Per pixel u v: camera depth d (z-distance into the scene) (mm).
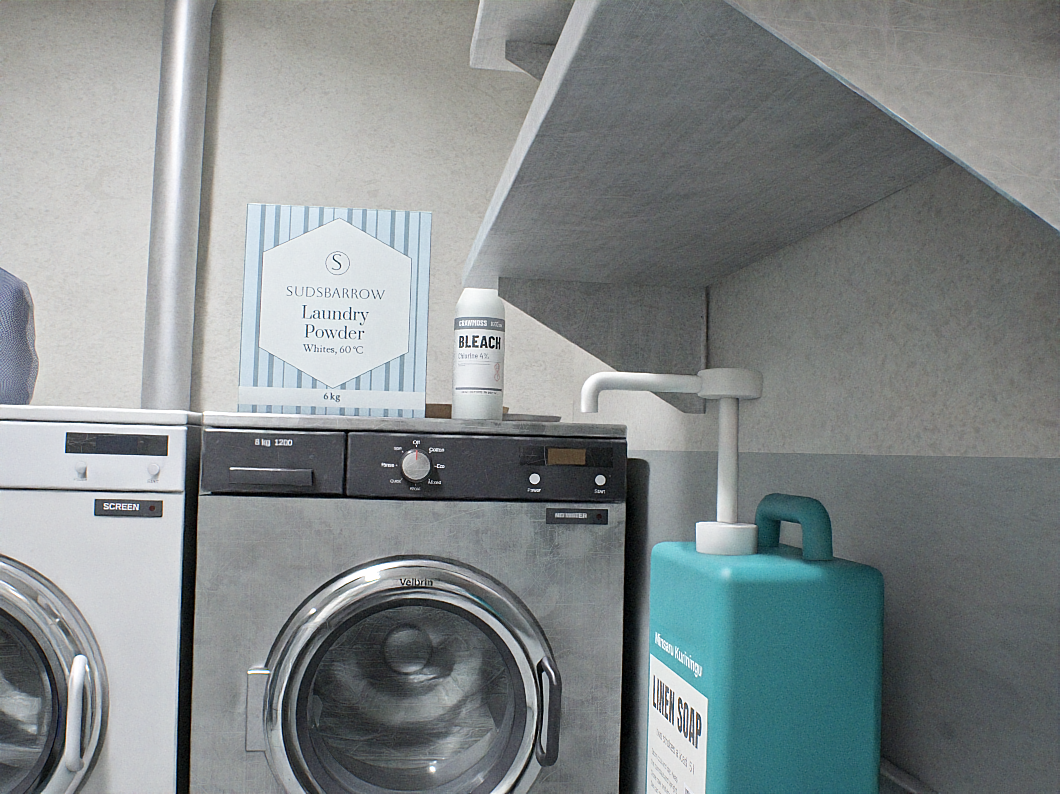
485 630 1426
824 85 557
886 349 797
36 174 2019
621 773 1621
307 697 1386
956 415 692
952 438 696
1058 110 420
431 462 1431
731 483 736
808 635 651
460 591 1404
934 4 413
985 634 647
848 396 862
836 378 887
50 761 1309
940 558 706
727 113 611
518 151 745
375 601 1389
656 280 1222
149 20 2071
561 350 2176
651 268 1143
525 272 1192
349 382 1470
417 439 1449
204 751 1383
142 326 2039
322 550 1423
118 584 1376
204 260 2065
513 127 2184
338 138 2122
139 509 1383
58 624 1321
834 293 896
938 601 706
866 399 828
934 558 714
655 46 512
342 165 2121
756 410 1081
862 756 653
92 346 2021
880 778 729
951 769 677
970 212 682
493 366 1506
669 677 746
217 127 2083
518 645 1414
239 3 2103
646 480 1534
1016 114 416
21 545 1357
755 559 693
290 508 1419
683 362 1260
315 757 1382
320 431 1432
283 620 1409
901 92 408
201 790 1379
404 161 2142
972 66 414
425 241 1494
